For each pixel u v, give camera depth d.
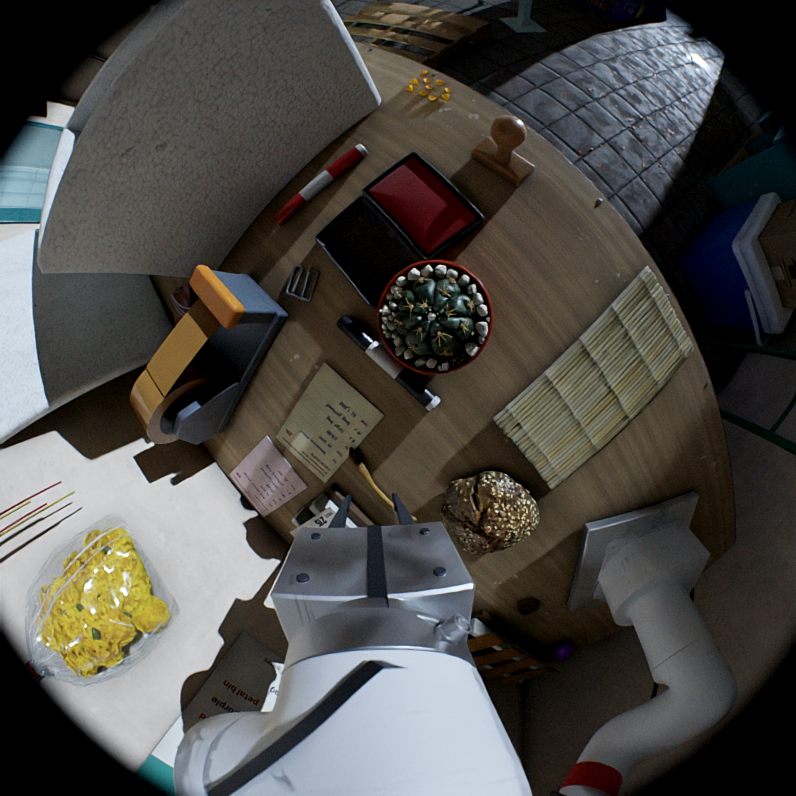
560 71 0.553
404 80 0.198
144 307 0.304
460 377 0.278
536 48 0.520
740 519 0.321
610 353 0.232
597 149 0.666
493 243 0.240
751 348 0.410
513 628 0.354
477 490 0.277
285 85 0.128
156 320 0.313
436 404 0.274
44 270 0.082
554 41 0.466
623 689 0.251
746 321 0.480
